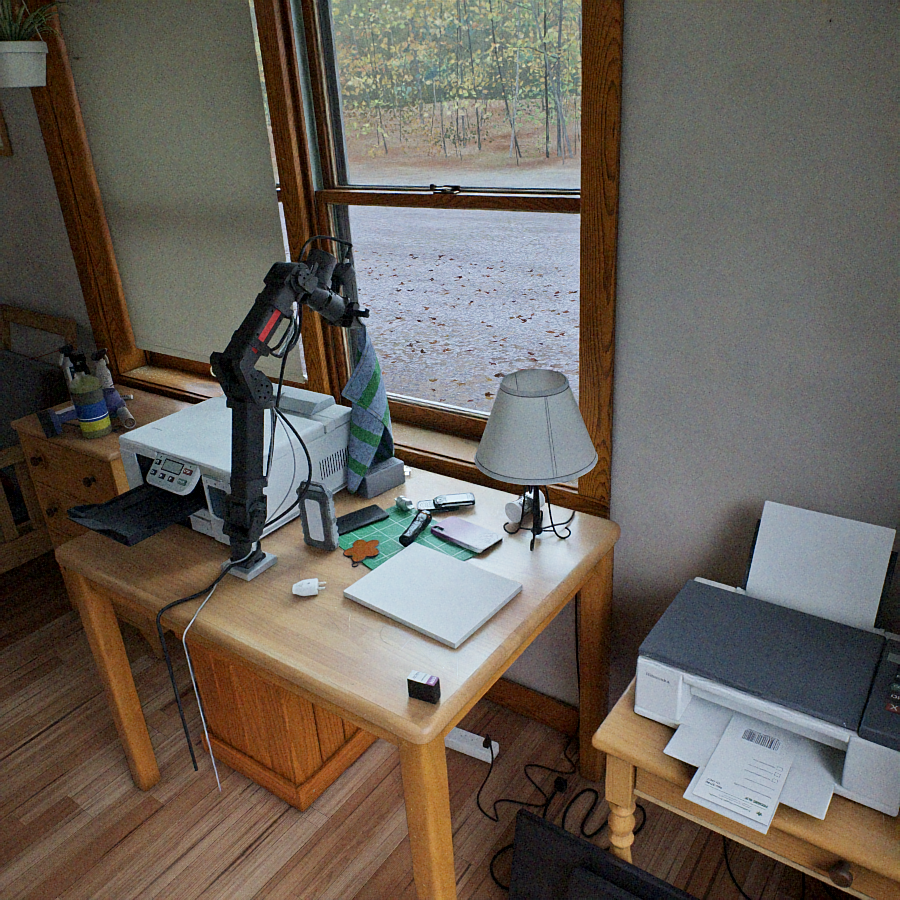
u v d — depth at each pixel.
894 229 1.300
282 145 2.120
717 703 1.330
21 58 2.067
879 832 1.148
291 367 2.438
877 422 1.428
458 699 1.301
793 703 1.192
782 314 1.454
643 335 1.630
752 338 1.502
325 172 2.183
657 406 1.672
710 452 1.640
